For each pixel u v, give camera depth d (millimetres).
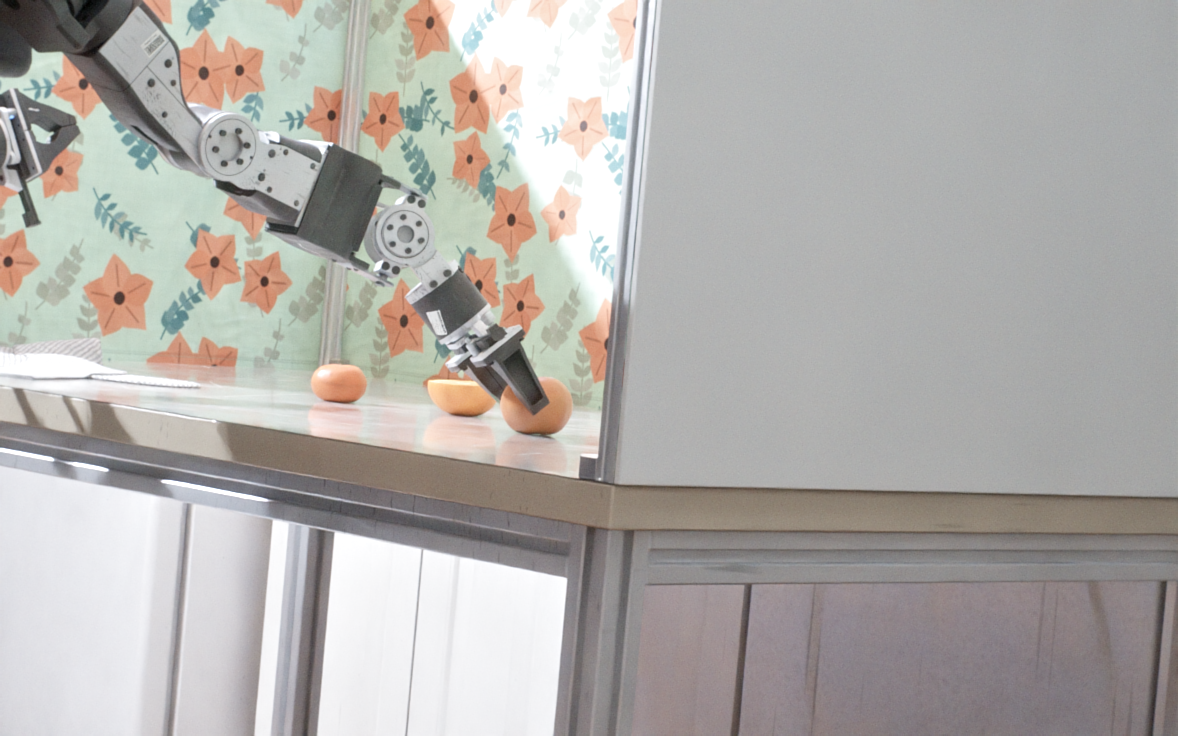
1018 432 2458
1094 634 3251
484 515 2277
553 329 3417
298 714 3656
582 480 2187
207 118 2524
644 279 2158
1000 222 2422
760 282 2240
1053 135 2459
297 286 3668
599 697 2183
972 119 2388
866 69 2300
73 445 2686
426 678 4068
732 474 2236
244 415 2614
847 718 3507
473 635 4003
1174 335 2591
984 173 2404
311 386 3276
